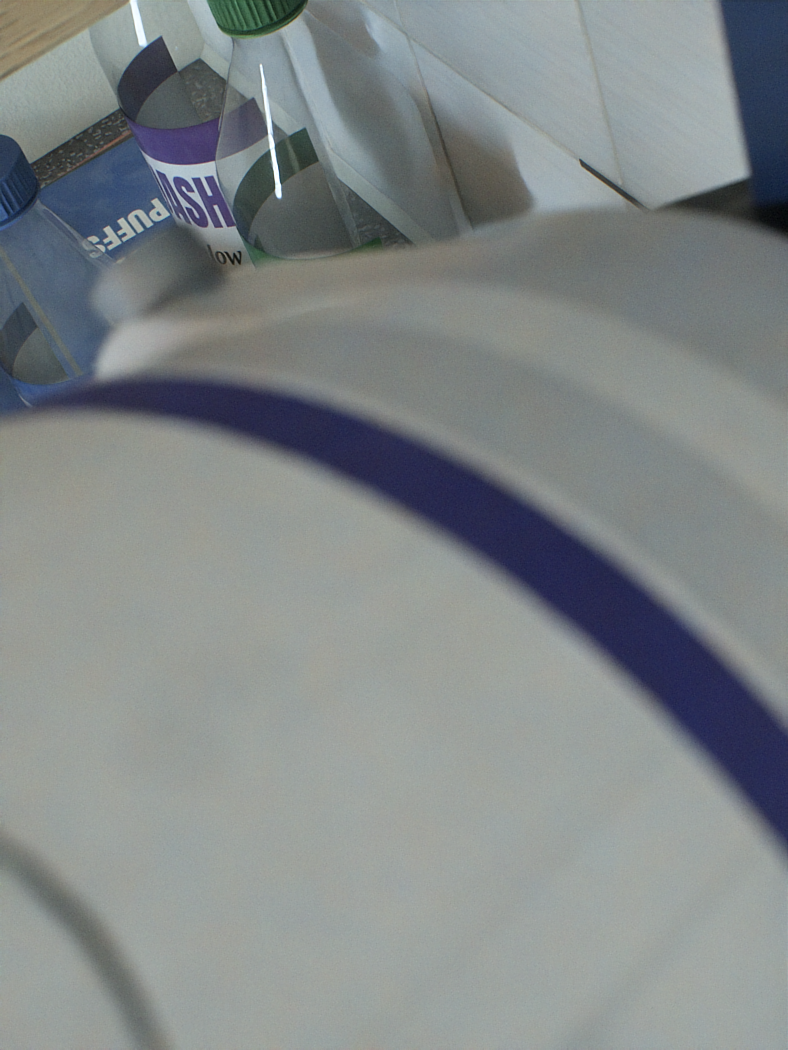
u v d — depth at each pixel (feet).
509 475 0.335
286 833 0.258
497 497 0.329
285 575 0.300
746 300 0.429
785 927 0.291
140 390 0.368
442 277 0.451
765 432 0.377
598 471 0.348
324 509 0.317
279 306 0.467
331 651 0.287
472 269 0.453
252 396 0.355
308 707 0.277
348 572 0.304
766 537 0.350
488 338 0.391
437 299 0.415
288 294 0.479
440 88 2.547
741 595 0.336
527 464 0.345
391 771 0.273
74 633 0.281
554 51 2.137
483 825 0.272
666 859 0.285
